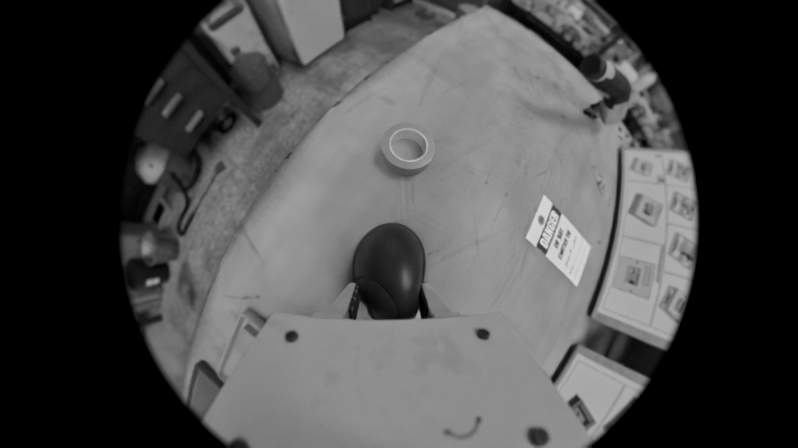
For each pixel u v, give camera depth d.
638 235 0.192
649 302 0.137
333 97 1.058
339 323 0.074
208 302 0.146
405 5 1.314
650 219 0.181
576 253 0.216
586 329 0.207
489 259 0.196
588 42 0.566
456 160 0.206
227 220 0.875
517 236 0.205
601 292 0.201
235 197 0.899
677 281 0.110
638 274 0.169
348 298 0.118
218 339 0.141
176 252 0.750
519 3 0.623
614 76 0.127
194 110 0.495
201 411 0.105
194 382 0.113
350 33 1.159
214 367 0.132
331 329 0.070
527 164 0.220
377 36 1.184
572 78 0.285
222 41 0.488
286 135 0.987
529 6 0.605
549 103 0.249
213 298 0.148
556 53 0.295
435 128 0.208
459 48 0.237
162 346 0.613
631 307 0.157
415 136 0.192
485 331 0.071
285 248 0.170
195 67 0.369
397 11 1.278
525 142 0.225
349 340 0.066
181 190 0.695
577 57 0.981
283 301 0.163
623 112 0.192
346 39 1.144
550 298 0.202
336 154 0.189
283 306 0.162
